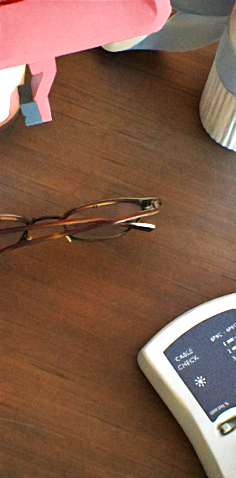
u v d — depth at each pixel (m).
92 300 0.726
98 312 0.723
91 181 0.759
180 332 0.692
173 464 0.690
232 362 0.689
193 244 0.750
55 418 0.693
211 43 0.815
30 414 0.692
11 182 0.752
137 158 0.770
